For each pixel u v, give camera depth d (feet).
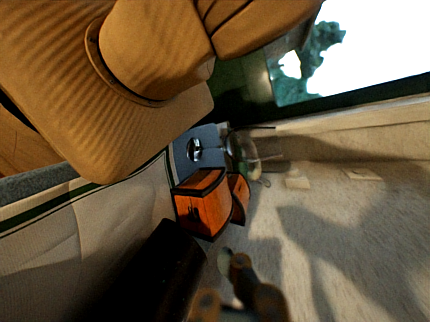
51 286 0.398
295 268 0.872
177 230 0.559
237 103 3.678
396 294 0.669
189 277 0.473
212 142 1.428
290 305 0.718
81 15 0.379
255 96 3.341
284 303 0.182
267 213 1.382
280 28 0.231
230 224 1.357
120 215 0.581
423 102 1.563
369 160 1.876
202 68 0.410
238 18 0.238
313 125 2.131
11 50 0.285
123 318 0.359
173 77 0.365
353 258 0.850
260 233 1.178
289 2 0.211
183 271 0.469
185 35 0.314
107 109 0.390
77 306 0.431
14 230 0.365
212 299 0.172
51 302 0.392
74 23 0.361
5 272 0.344
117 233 0.560
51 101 0.319
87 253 0.472
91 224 0.498
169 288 0.425
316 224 1.135
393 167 1.615
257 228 1.235
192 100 0.789
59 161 0.804
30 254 0.379
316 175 1.835
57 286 0.407
